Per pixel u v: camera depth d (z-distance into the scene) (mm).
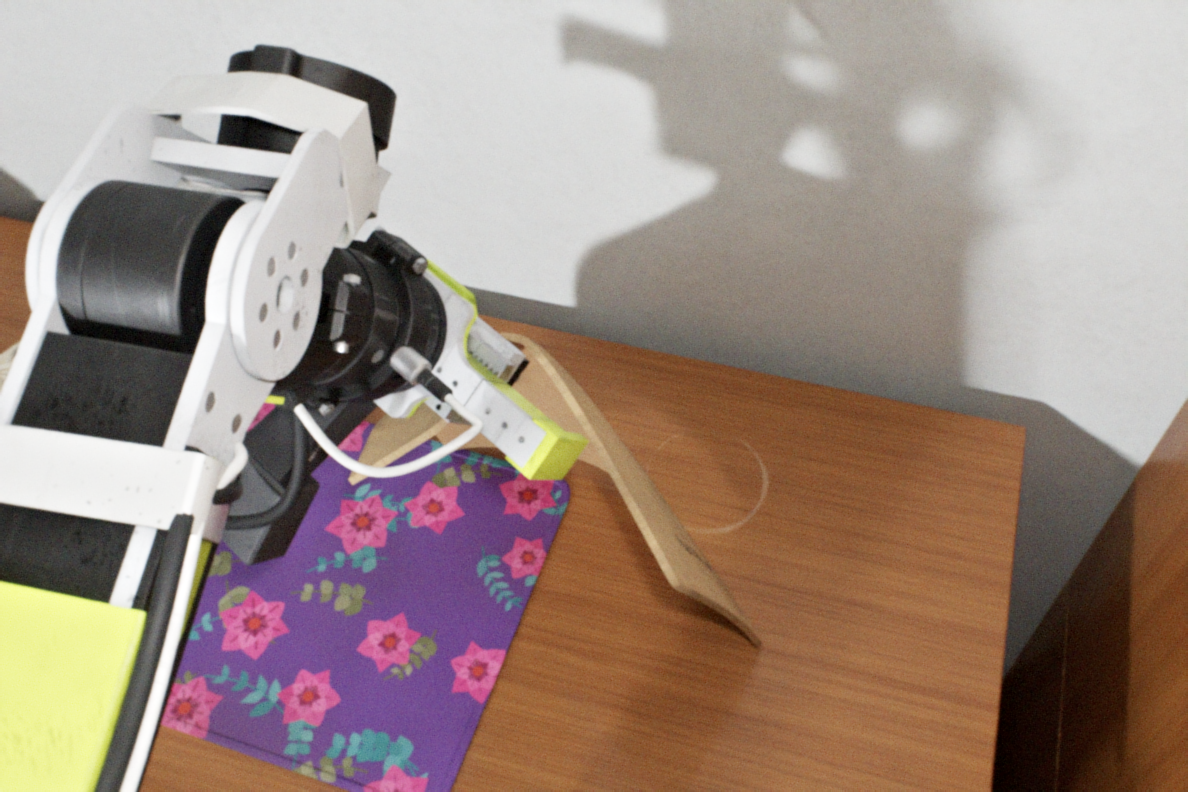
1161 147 640
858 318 823
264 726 711
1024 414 857
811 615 742
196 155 392
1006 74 630
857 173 716
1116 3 580
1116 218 688
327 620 750
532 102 744
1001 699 1169
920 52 634
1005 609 740
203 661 737
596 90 721
